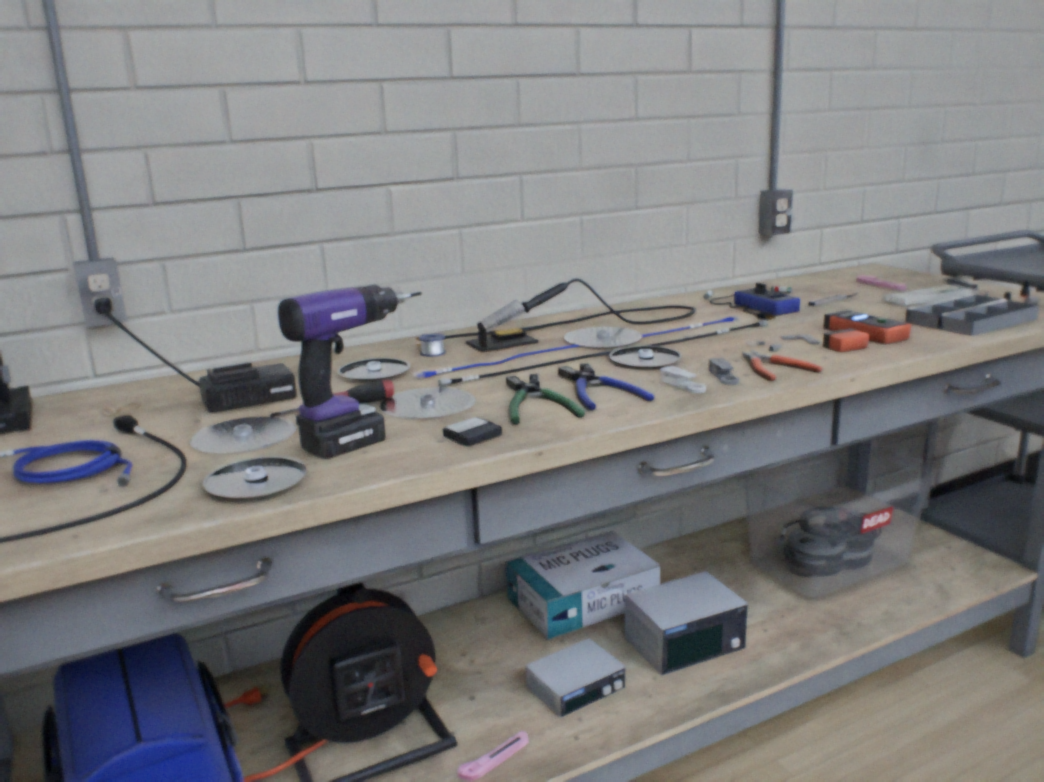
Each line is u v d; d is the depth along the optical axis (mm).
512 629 1970
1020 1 2507
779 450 1565
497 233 1936
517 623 1992
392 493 1167
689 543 2317
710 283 2248
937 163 2520
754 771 1855
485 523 1315
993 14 2469
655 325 1902
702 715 1668
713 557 2241
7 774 1602
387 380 1482
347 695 1512
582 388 1461
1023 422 2230
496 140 1877
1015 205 2732
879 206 2456
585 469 1375
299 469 1202
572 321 1952
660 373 1570
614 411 1388
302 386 1228
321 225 1753
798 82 2210
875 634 1892
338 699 1508
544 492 1350
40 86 1471
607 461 1391
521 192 1936
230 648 1901
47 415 1481
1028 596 2124
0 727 1623
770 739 1946
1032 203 2769
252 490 1134
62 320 1581
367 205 1786
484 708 1714
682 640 1785
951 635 2008
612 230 2071
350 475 1187
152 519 1079
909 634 1928
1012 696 2043
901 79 2370
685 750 1681
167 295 1654
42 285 1551
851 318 1764
